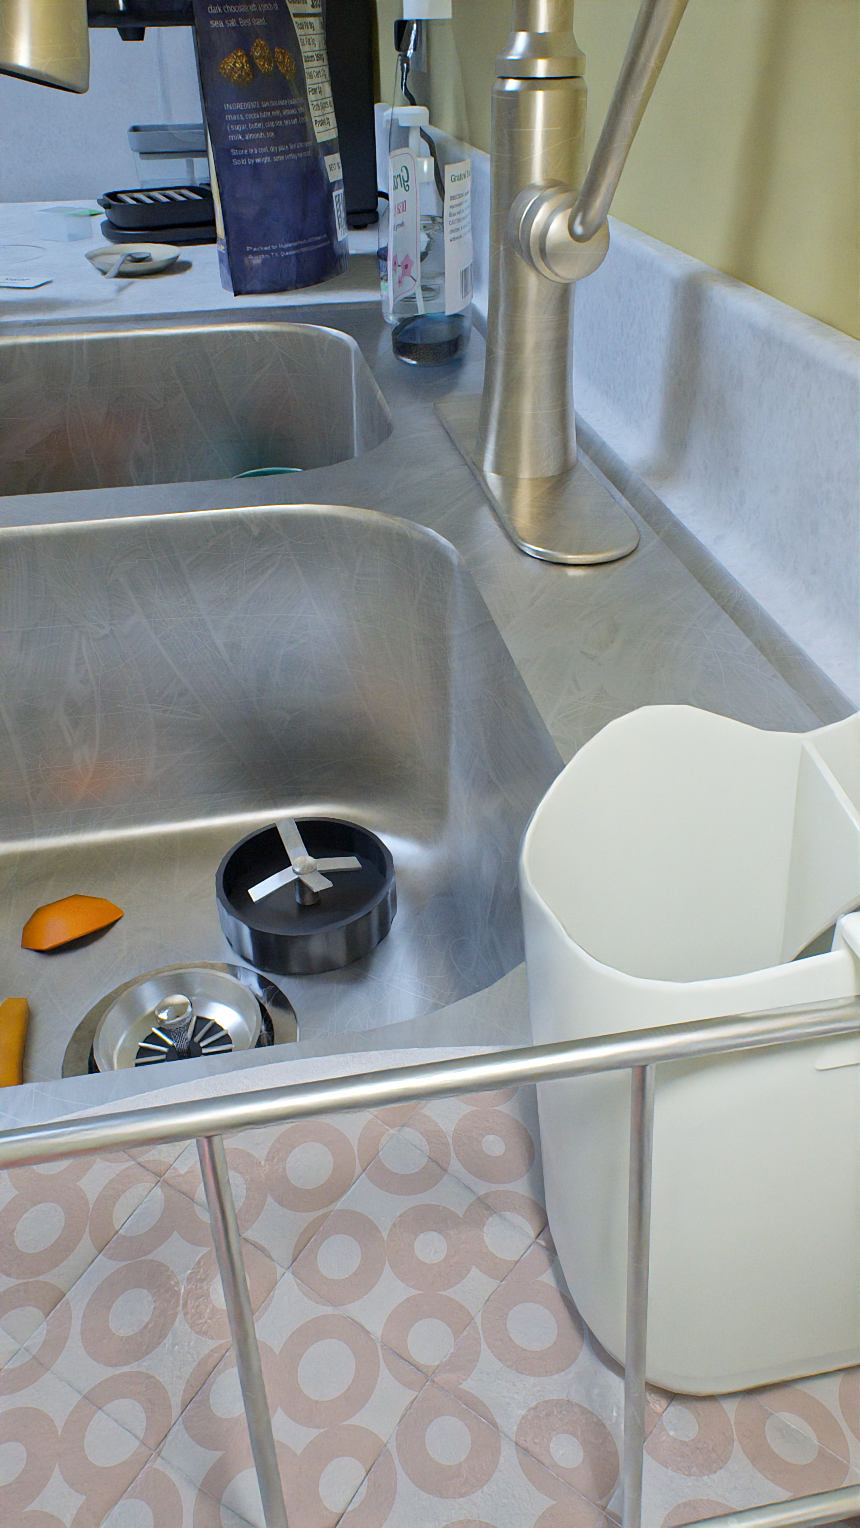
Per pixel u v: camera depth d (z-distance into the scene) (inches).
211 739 24.34
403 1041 10.48
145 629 22.55
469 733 19.93
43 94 55.41
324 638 23.24
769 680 15.91
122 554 21.56
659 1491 7.19
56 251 44.76
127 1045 20.58
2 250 45.09
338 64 43.99
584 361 27.45
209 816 25.19
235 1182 8.78
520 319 20.56
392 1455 7.39
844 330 17.19
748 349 18.66
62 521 21.15
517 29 18.26
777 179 18.67
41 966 22.10
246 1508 7.14
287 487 22.49
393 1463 7.35
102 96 55.94
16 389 33.92
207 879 24.20
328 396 34.51
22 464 35.23
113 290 38.50
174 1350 7.93
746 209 19.88
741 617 17.41
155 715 23.73
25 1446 7.45
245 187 35.73
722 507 20.43
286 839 22.98
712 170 21.04
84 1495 7.21
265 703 24.08
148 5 40.25
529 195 18.76
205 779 24.86
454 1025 10.63
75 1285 8.22
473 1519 7.07
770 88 18.54
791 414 17.48
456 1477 7.27
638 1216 5.15
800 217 18.08
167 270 41.29
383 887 22.25
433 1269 8.39
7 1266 8.29
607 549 19.21
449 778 22.36
